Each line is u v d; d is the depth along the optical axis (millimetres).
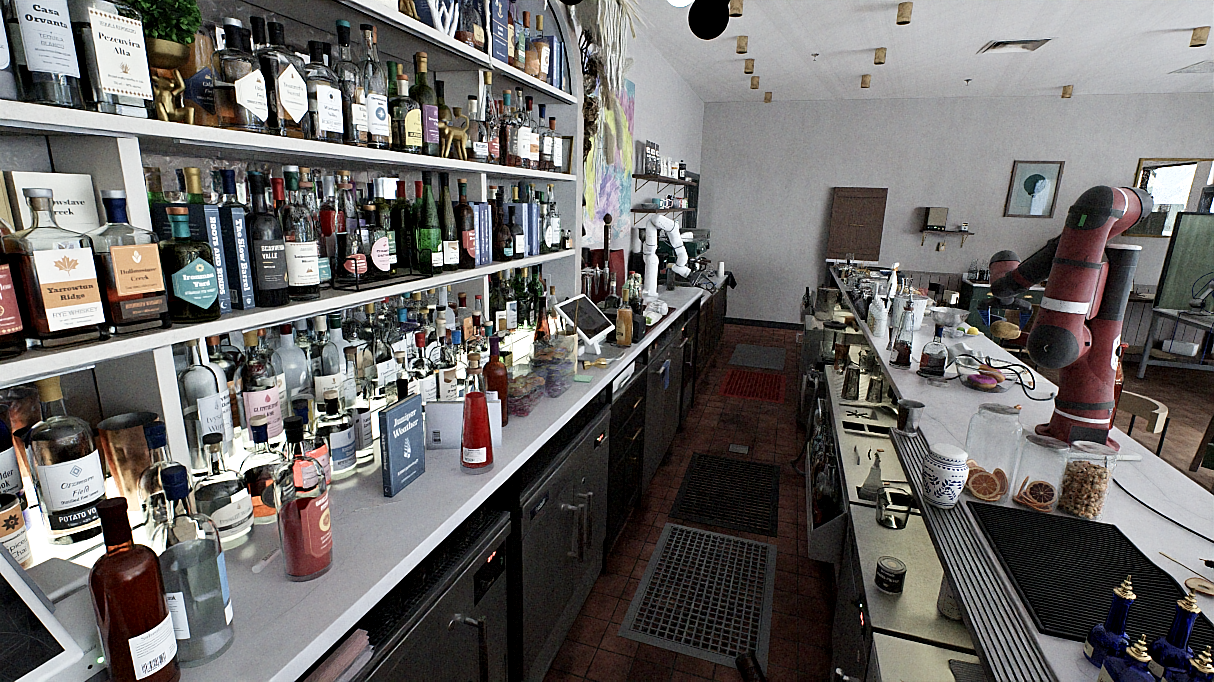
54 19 842
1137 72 5510
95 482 983
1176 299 6080
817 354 4391
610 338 2869
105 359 959
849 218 7540
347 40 1408
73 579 829
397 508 1299
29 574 837
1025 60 5200
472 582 1462
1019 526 1288
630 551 2926
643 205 4930
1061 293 1561
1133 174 6620
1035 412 2050
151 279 1010
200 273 1087
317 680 996
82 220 1037
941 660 1308
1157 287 6113
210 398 1185
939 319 3486
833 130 7479
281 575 1062
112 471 1069
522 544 1745
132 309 986
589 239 3863
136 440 1061
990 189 7086
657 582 2679
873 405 2983
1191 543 1259
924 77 6001
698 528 3152
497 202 2244
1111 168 6671
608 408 2497
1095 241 1503
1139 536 1280
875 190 7402
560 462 2007
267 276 1247
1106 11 3878
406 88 1638
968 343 3077
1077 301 1545
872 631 1413
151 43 1038
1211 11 3816
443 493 1370
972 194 7156
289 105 1243
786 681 2159
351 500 1326
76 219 1029
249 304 1240
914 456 1679
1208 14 3874
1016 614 1034
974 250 7284
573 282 2983
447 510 1297
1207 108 6294
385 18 1502
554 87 2504
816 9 4019
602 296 3740
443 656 1360
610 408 2537
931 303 4155
